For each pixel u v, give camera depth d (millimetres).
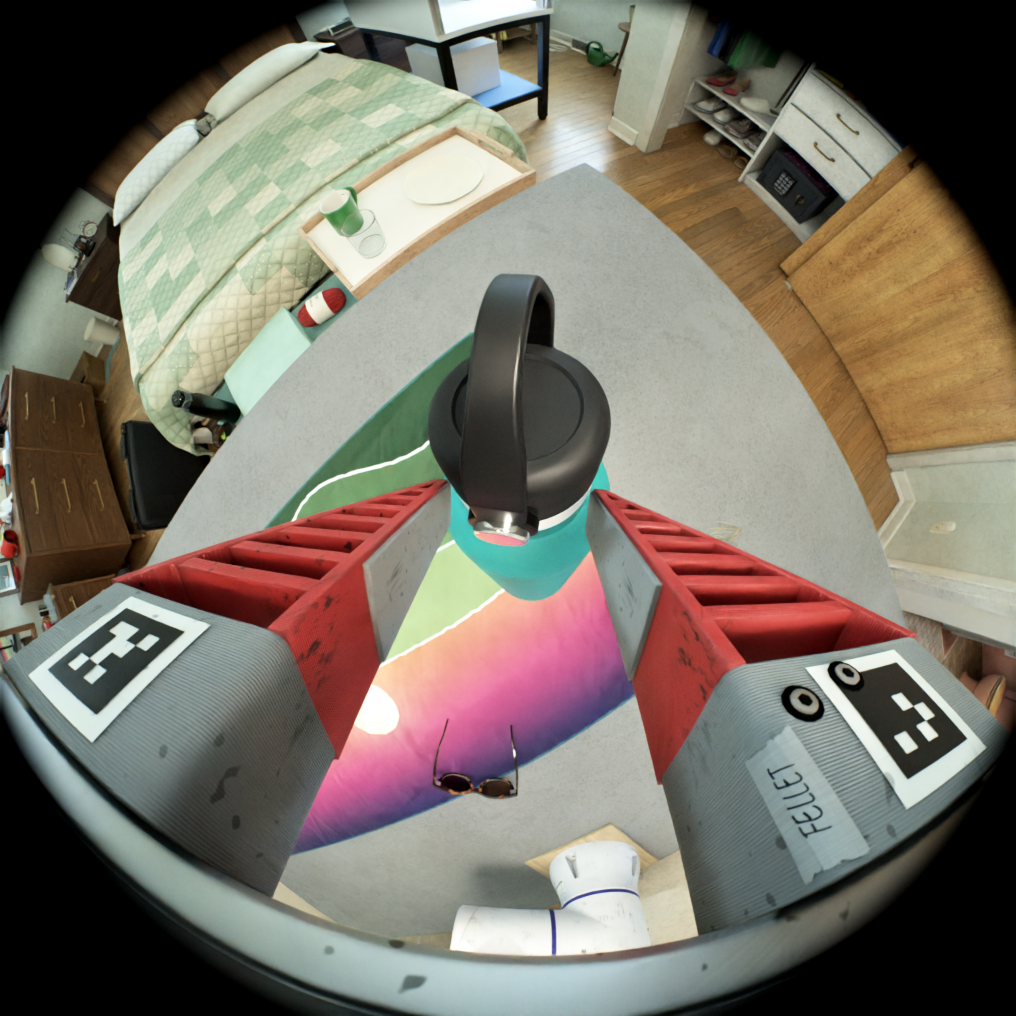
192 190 721
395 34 579
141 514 902
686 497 495
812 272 1017
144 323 746
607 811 526
